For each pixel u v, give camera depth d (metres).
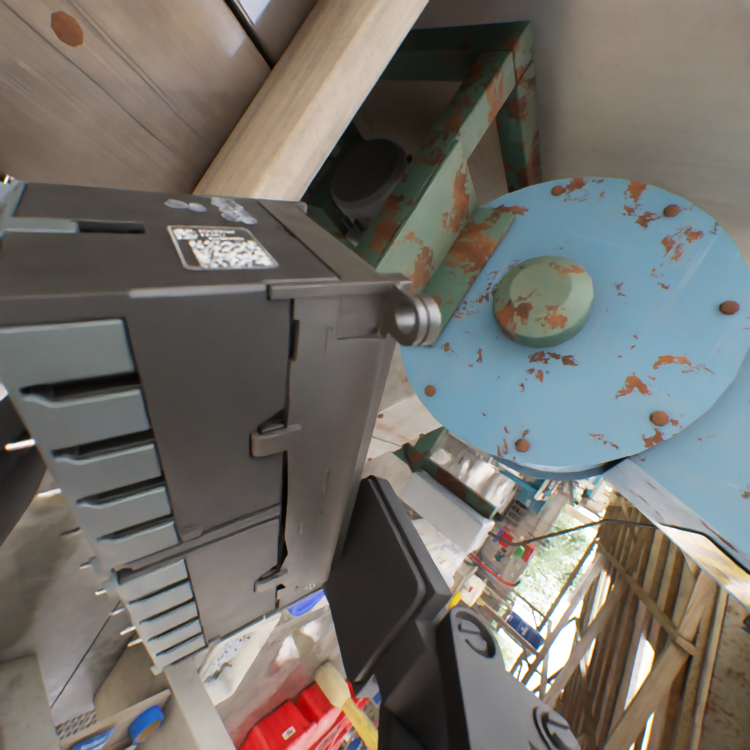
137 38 0.200
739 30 0.389
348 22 0.225
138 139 0.220
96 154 0.209
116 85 0.202
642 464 0.341
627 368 0.355
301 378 0.052
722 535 0.298
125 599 0.061
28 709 1.079
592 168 0.646
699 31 0.407
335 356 0.053
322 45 0.231
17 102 0.180
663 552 4.181
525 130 0.491
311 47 0.236
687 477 0.321
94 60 0.192
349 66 0.222
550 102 0.581
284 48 0.254
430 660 0.068
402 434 0.657
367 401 0.060
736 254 0.343
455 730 0.054
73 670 1.374
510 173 0.569
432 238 0.439
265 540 0.074
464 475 4.610
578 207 0.427
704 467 0.317
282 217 0.064
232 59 0.235
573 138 0.615
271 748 3.056
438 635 0.072
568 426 0.363
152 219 0.051
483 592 10.615
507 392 0.400
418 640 0.071
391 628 0.075
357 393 0.059
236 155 0.238
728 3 0.376
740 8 0.374
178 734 1.292
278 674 3.027
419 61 0.481
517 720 0.058
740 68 0.416
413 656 0.070
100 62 0.194
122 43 0.196
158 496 0.051
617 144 0.579
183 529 0.058
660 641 3.488
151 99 0.215
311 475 0.068
